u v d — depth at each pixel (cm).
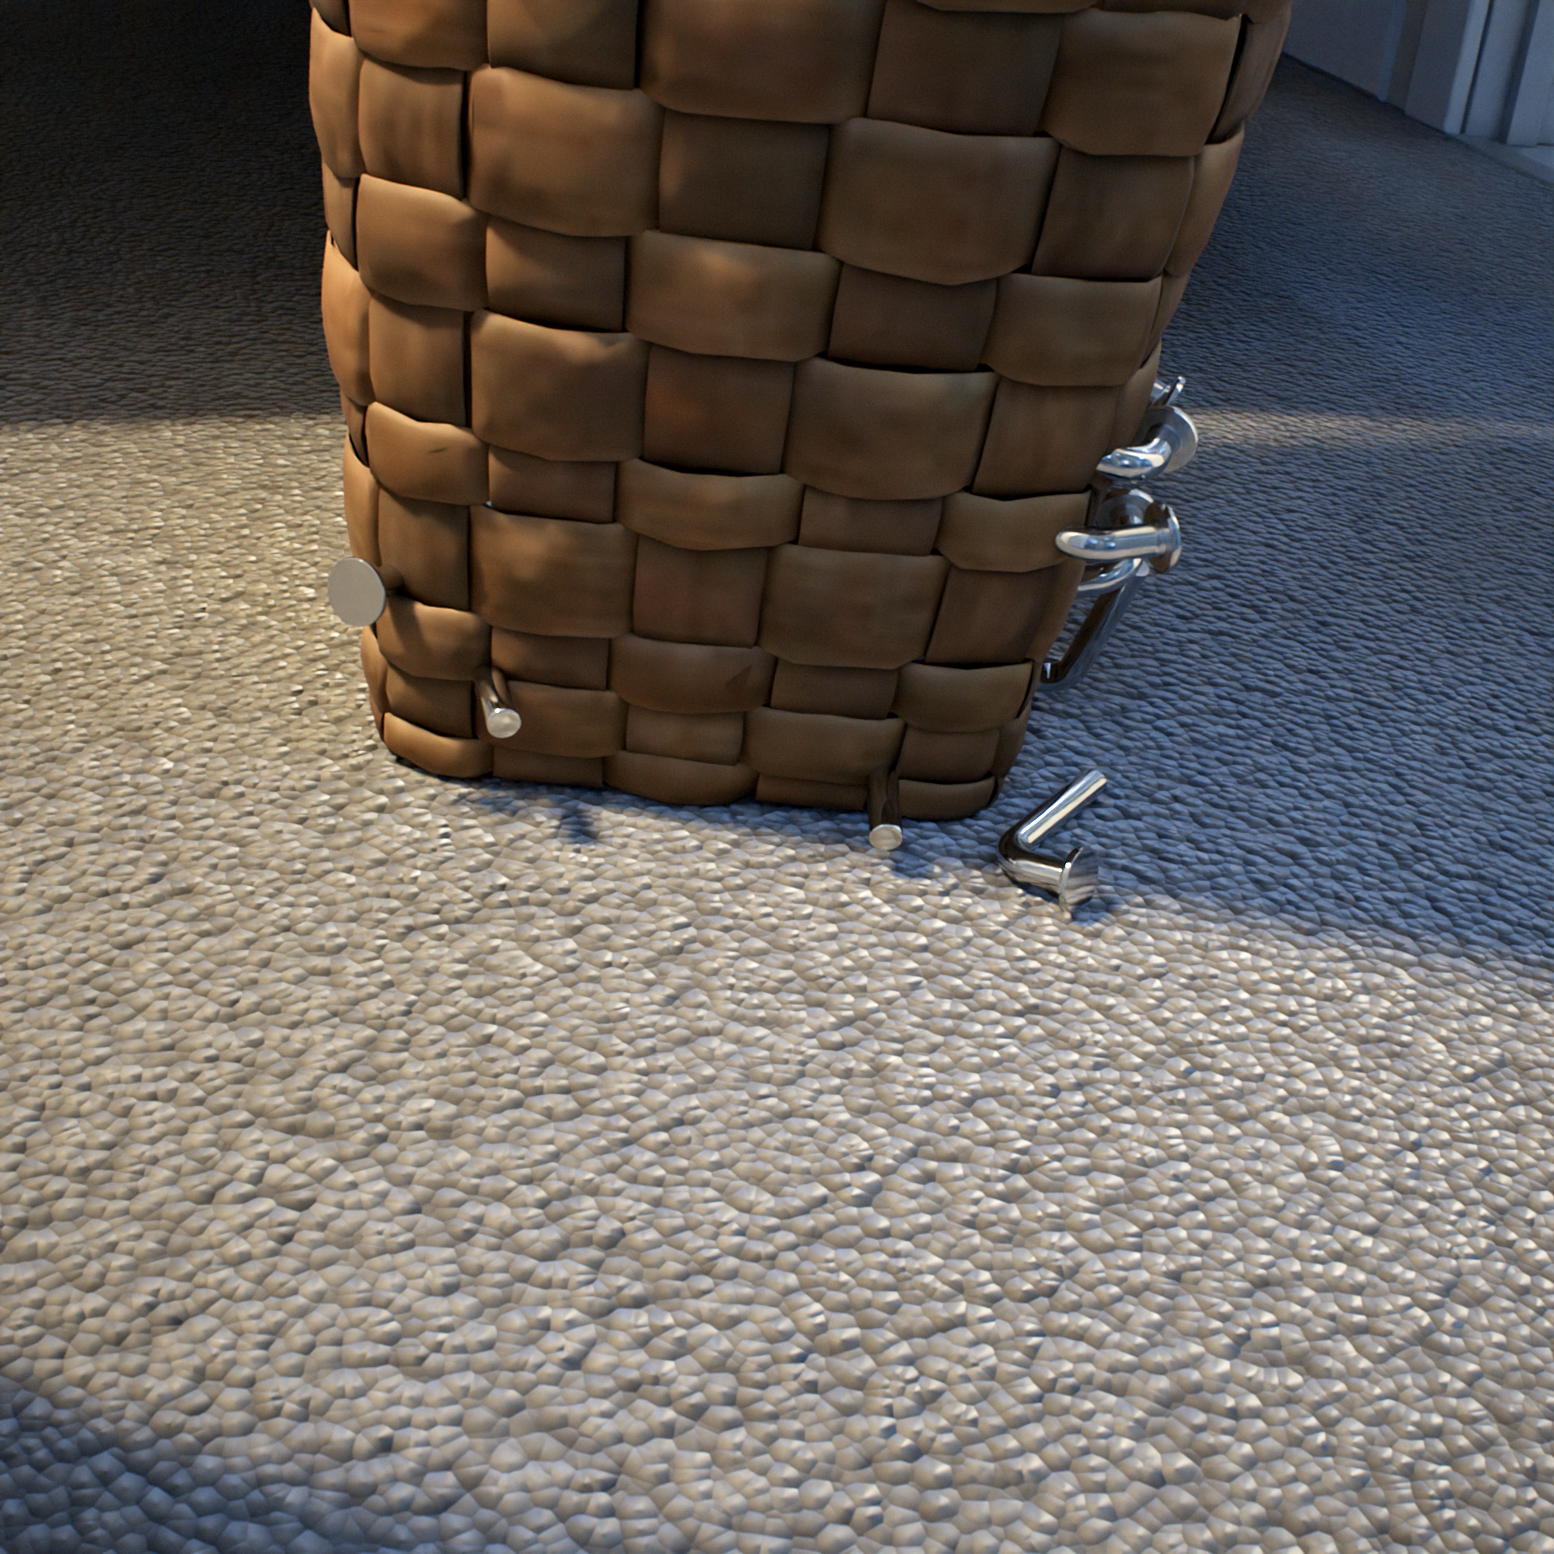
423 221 40.5
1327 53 151.6
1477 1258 37.8
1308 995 44.9
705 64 36.7
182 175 93.5
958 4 35.8
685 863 46.9
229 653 53.2
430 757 48.5
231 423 67.1
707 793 48.6
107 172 93.0
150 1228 34.8
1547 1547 31.7
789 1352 34.1
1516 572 68.1
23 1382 31.4
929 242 38.9
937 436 41.9
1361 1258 37.5
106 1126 36.9
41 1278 33.4
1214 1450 33.0
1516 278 104.2
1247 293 94.3
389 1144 37.5
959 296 39.9
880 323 40.2
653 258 39.7
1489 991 45.8
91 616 54.2
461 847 46.5
